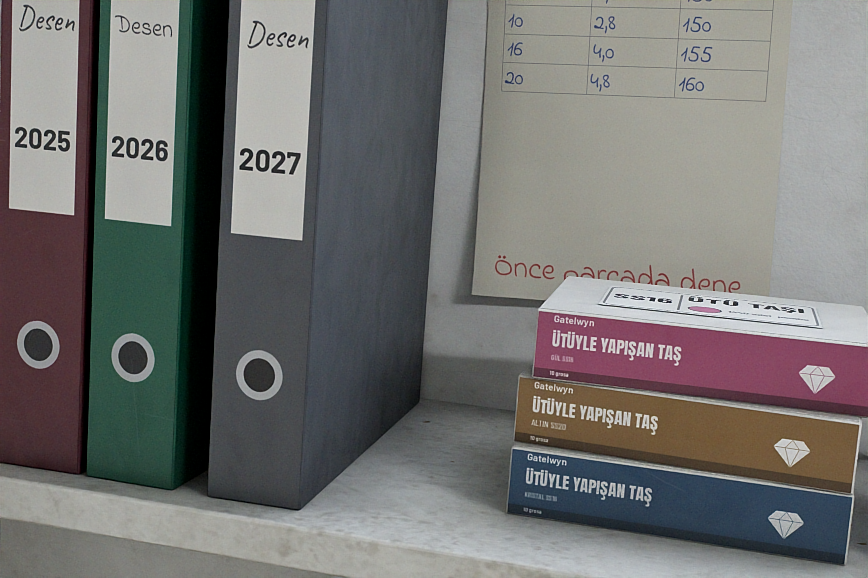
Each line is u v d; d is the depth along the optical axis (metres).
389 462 0.677
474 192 0.791
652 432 0.592
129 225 0.596
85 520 0.604
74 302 0.610
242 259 0.584
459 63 0.783
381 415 0.716
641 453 0.595
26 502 0.611
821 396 0.576
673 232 0.760
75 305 0.610
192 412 0.619
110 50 0.587
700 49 0.744
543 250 0.779
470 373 0.808
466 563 0.557
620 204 0.766
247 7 0.566
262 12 0.565
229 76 0.573
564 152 0.772
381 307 0.692
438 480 0.654
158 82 0.583
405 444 0.711
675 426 0.589
